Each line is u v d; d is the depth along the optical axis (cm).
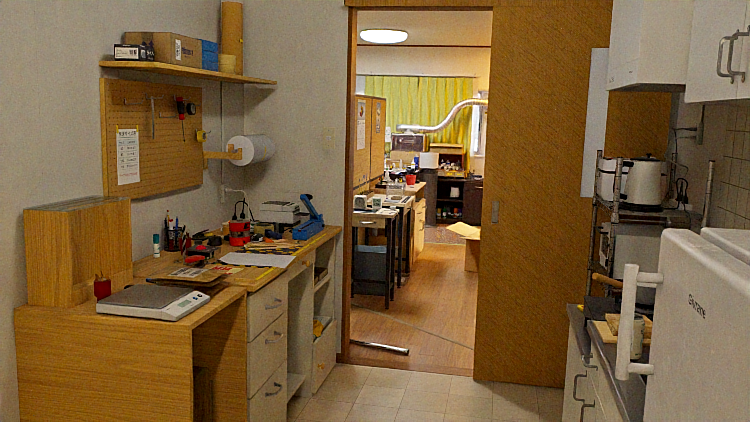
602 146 324.1
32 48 197.5
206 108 315.5
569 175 327.9
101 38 230.7
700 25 180.8
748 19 144.9
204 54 273.1
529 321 342.6
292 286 319.4
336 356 371.3
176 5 281.3
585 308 241.2
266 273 246.4
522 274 339.7
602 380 184.3
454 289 537.1
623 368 109.4
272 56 353.6
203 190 317.5
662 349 104.4
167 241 280.3
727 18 158.8
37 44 199.5
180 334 186.0
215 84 323.8
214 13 318.1
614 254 265.8
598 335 193.4
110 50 236.4
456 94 883.5
